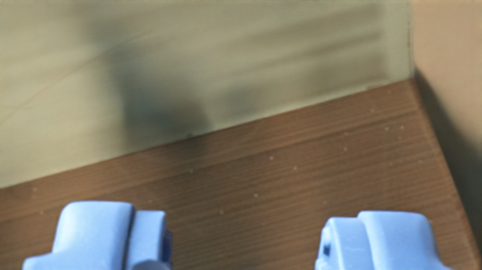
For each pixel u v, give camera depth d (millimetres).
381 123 593
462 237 557
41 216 589
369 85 600
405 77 601
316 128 596
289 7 540
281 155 591
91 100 560
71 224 129
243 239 570
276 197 579
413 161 581
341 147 589
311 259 560
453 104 659
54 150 584
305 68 578
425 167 578
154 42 539
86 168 600
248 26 544
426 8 589
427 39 609
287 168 587
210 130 599
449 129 677
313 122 598
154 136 593
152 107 575
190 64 556
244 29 545
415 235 130
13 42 518
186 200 584
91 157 595
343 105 601
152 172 594
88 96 558
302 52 568
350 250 127
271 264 561
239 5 532
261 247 567
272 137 597
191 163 594
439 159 580
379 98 601
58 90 549
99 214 130
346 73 588
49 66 535
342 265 125
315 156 588
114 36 530
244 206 579
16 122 561
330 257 134
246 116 597
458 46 619
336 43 568
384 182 577
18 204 594
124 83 556
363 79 594
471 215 759
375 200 572
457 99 656
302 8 543
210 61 558
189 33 539
